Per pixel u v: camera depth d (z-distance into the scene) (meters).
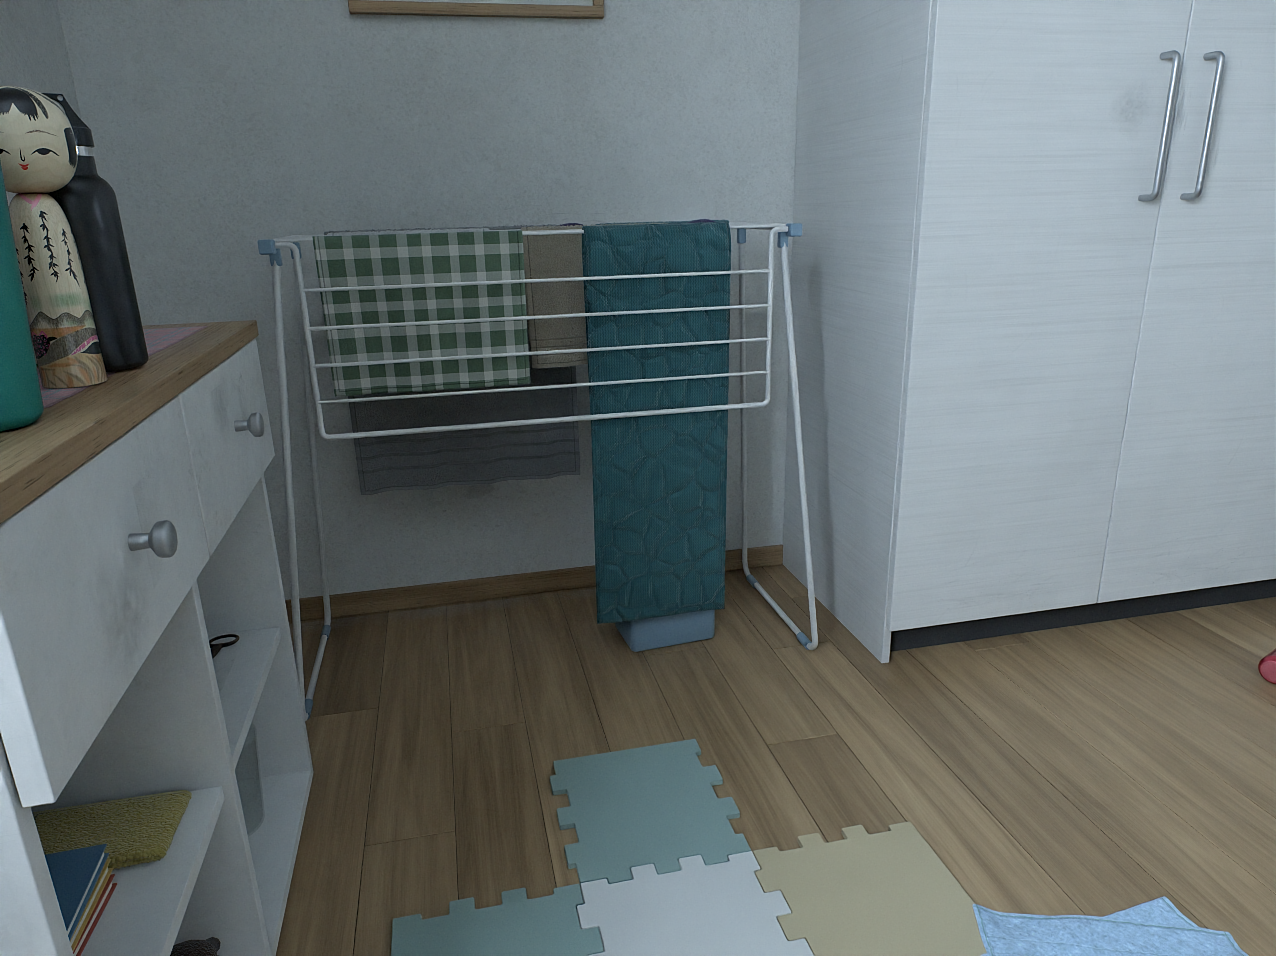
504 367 1.606
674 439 1.709
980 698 1.692
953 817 1.370
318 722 1.668
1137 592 1.901
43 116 0.681
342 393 1.557
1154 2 1.504
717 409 1.695
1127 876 1.243
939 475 1.696
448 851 1.324
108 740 0.909
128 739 0.914
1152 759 1.498
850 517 1.909
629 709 1.685
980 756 1.517
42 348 0.730
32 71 1.495
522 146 1.884
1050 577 1.834
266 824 1.277
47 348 0.730
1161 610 2.013
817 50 1.857
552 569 2.201
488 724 1.648
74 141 0.714
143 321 1.821
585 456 2.130
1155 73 1.544
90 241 0.776
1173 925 1.152
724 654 1.881
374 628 2.038
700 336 1.658
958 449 1.688
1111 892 1.216
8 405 0.593
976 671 1.789
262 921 1.027
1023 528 1.780
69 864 0.791
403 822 1.390
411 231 1.625
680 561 1.794
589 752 1.555
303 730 1.376
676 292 1.621
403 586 2.126
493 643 1.954
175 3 1.667
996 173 1.533
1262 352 1.781
